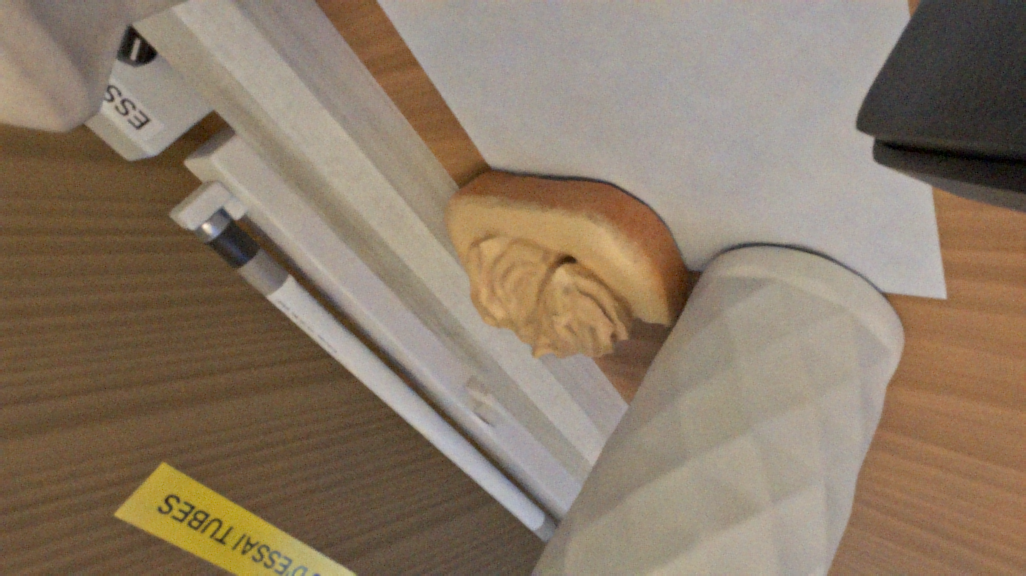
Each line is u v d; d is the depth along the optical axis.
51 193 0.441
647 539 0.154
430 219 0.303
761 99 0.164
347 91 0.270
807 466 0.162
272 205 0.423
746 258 0.204
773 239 0.204
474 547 0.770
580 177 0.243
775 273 0.193
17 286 0.433
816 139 0.164
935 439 0.240
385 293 0.494
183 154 0.496
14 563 0.450
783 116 0.165
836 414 0.171
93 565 0.483
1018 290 0.165
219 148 0.398
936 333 0.195
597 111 0.207
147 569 0.510
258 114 0.271
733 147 0.183
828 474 0.163
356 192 0.288
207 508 0.537
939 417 0.228
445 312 0.342
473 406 0.573
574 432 0.402
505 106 0.235
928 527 0.301
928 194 0.157
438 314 0.354
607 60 0.186
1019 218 0.149
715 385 0.176
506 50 0.210
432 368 0.535
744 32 0.152
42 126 0.125
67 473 0.465
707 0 0.151
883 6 0.129
